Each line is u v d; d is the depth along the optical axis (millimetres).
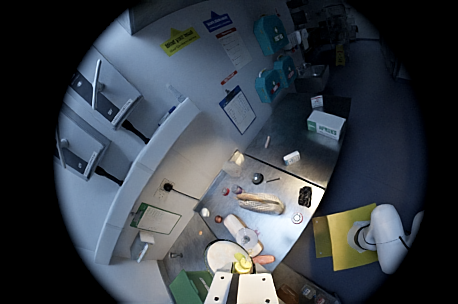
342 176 1207
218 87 698
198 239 741
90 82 190
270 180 717
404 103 931
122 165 456
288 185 649
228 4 446
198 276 473
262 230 581
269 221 592
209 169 874
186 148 700
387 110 1127
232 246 204
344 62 2137
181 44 438
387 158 928
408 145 764
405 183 668
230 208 753
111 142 389
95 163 301
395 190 730
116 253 465
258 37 698
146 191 587
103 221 402
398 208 631
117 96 291
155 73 429
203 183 875
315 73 1279
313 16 3046
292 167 723
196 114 579
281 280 807
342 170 1241
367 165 1070
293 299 548
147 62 377
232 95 777
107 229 364
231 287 108
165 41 379
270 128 1008
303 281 714
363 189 987
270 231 559
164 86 487
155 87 459
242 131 960
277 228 551
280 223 558
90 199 339
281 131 928
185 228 852
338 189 1165
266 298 94
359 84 1675
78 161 230
